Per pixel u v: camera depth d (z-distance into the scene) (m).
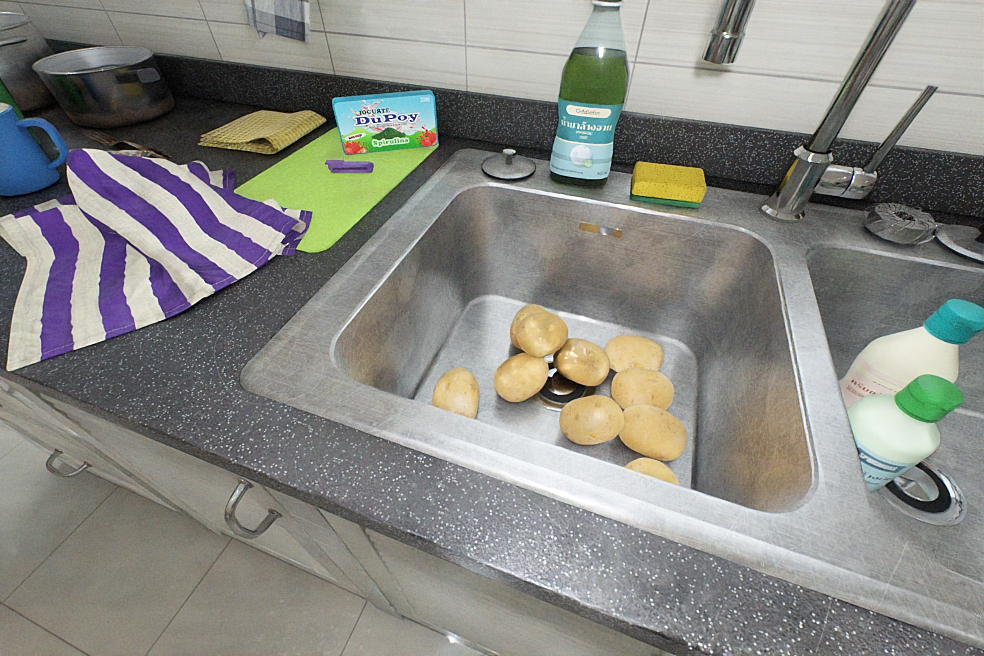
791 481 0.322
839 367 0.593
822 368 0.363
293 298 0.427
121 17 0.798
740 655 0.227
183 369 0.362
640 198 0.557
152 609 0.964
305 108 0.774
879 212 0.499
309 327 0.395
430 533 0.270
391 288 0.465
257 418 0.329
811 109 0.538
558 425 0.553
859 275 0.507
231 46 0.760
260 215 0.494
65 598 0.978
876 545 0.264
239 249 0.472
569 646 0.520
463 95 0.659
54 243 0.468
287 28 0.579
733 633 0.234
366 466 0.302
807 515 0.277
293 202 0.552
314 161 0.637
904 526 0.466
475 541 0.267
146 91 0.732
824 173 0.486
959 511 0.477
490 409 0.570
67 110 0.712
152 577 1.009
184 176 0.498
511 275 0.689
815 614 0.241
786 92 0.535
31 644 0.918
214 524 0.947
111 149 0.672
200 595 0.984
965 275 0.469
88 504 1.129
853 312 0.538
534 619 0.478
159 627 0.941
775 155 0.570
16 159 0.544
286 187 0.580
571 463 0.301
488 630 0.657
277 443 0.314
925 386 0.353
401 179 0.601
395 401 0.338
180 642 0.922
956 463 0.519
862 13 0.465
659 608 0.242
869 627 0.236
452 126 0.700
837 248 0.495
